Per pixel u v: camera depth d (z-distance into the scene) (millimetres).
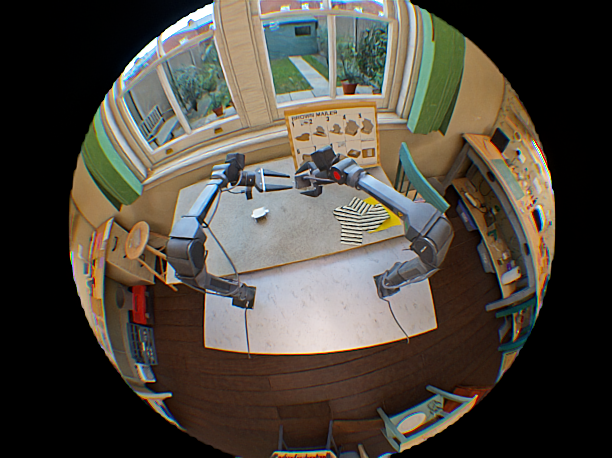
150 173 911
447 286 1277
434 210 330
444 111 766
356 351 1125
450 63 451
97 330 407
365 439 665
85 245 736
